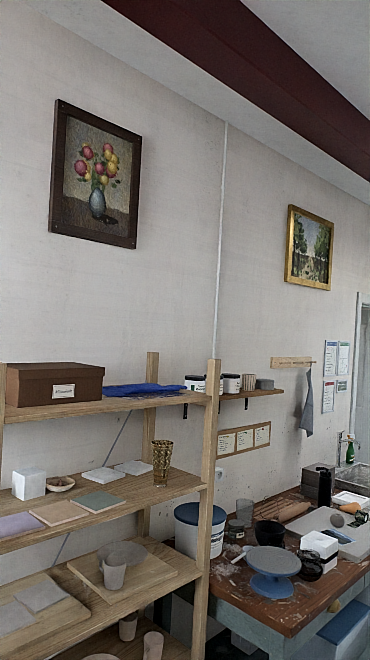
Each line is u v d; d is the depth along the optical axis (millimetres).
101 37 1716
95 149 1774
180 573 1722
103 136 1798
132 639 1860
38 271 1637
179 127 2113
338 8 1496
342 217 3356
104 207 1816
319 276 3118
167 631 2068
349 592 2012
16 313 1585
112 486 1657
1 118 1517
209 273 2311
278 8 1511
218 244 2352
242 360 2545
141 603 1527
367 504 2734
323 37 1645
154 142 2007
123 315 1925
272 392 2463
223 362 2424
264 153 2610
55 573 1675
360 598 2497
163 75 1952
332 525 2357
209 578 1844
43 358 1667
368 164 2380
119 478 1745
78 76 1719
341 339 3434
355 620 2240
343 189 3325
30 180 1600
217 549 2017
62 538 1758
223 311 2405
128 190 1899
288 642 1630
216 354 2379
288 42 1685
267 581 1793
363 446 4421
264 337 2692
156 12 1319
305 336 3041
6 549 1176
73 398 1419
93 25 1650
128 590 1562
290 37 1656
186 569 1753
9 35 1524
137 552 1803
